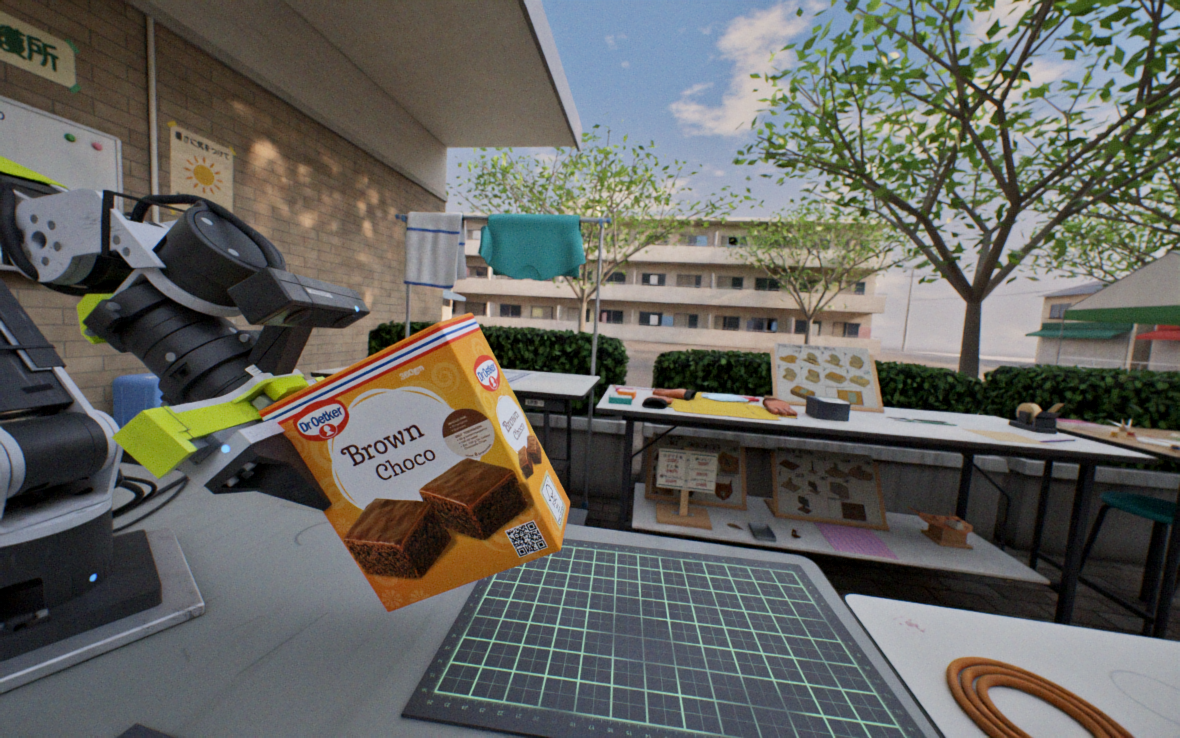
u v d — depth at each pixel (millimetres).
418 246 2189
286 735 254
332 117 2890
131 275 268
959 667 381
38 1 1505
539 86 3197
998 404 2226
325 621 348
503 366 2431
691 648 339
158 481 597
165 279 260
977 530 2040
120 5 1730
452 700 280
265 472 268
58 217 259
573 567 441
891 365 2205
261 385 282
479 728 264
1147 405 1923
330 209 2925
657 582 424
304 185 2696
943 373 2103
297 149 2624
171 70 1925
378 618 355
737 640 351
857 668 328
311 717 266
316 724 262
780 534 1601
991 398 2280
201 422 241
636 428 3990
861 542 1572
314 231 2801
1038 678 373
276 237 2522
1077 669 395
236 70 2199
